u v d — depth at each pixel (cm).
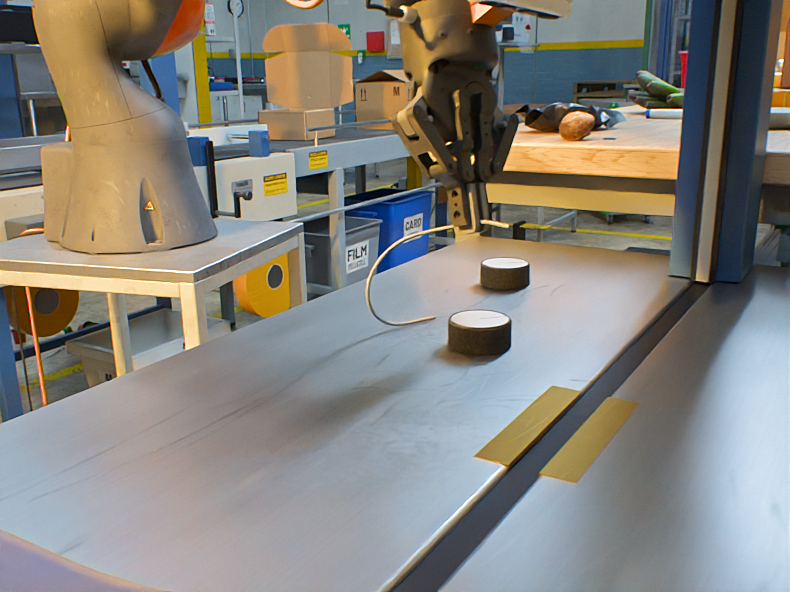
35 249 120.3
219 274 111.7
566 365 57.7
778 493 40.0
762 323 66.3
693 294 76.5
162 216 117.8
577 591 32.7
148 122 116.2
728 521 37.6
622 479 41.6
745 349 60.3
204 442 46.6
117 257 114.1
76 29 109.6
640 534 36.7
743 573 33.7
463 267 87.0
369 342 63.3
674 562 34.6
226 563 35.0
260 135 236.3
